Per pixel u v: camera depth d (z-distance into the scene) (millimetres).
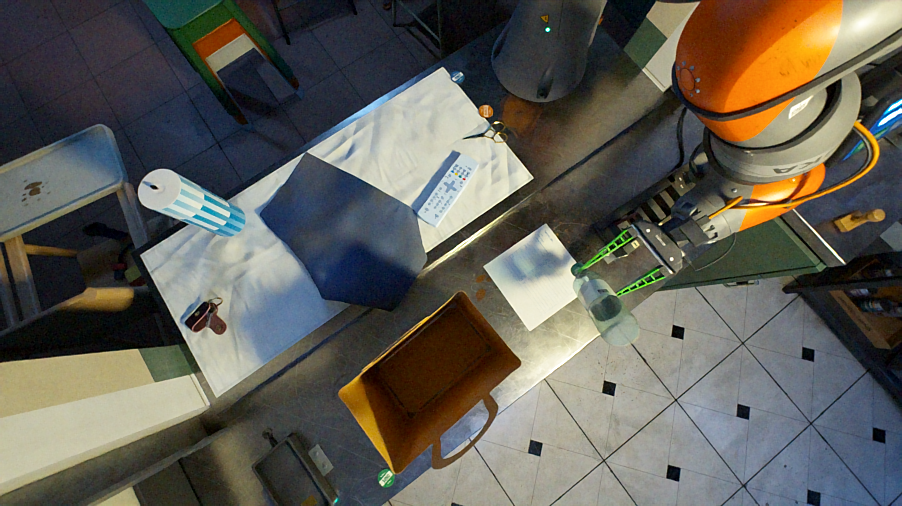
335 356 763
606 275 799
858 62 271
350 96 1930
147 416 575
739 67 286
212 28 1391
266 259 772
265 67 1970
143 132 1888
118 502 583
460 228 786
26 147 1872
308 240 752
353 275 749
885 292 1578
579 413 1591
